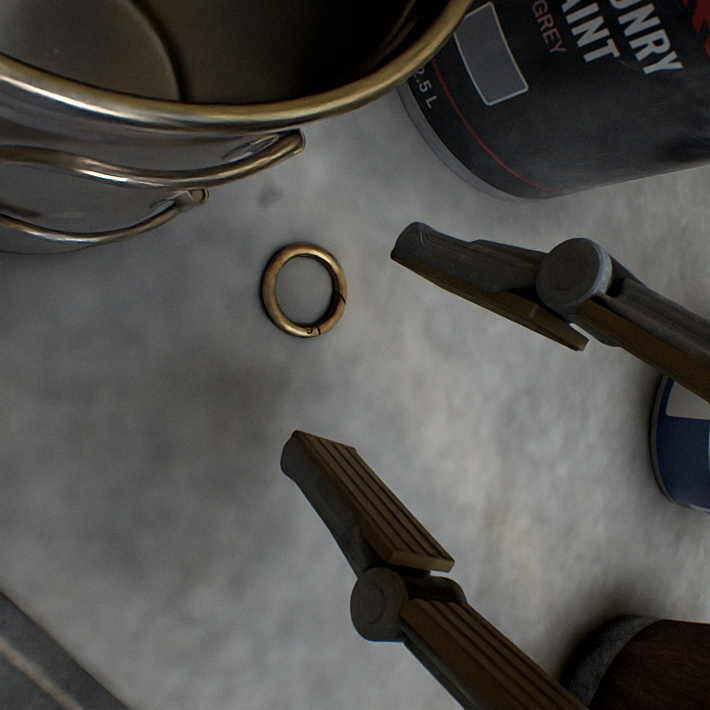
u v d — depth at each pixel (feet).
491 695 0.378
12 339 0.589
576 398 1.033
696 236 1.234
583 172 0.784
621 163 0.737
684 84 0.574
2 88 0.179
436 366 0.871
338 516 0.535
